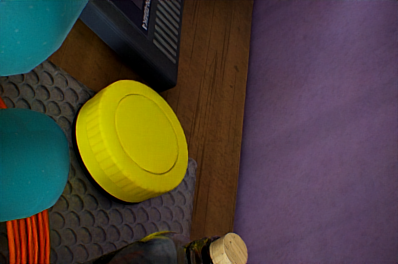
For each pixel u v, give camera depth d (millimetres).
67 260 377
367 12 541
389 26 515
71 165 406
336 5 574
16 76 400
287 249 465
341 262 428
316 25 578
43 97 410
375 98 485
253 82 596
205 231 469
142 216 432
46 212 362
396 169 438
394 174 436
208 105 526
